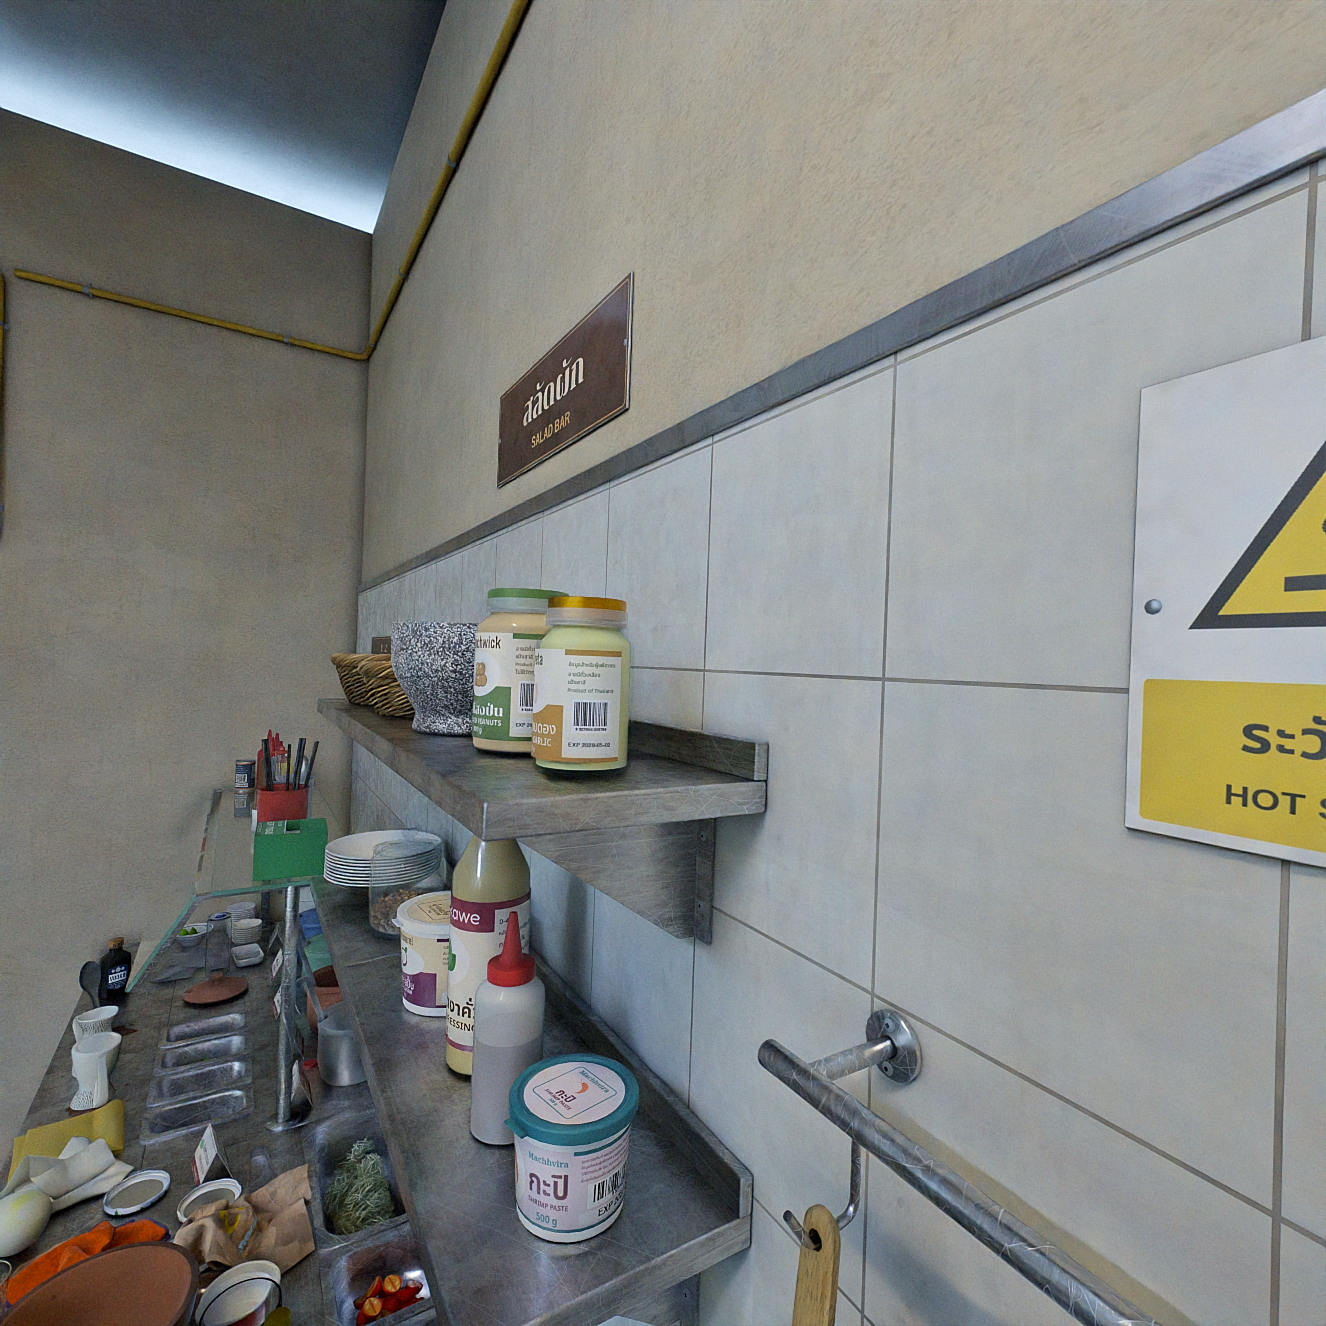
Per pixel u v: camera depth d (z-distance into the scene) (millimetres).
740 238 601
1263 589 278
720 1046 576
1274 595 275
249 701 2256
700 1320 588
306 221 2318
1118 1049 321
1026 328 369
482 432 1236
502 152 1183
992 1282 370
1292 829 268
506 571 1077
